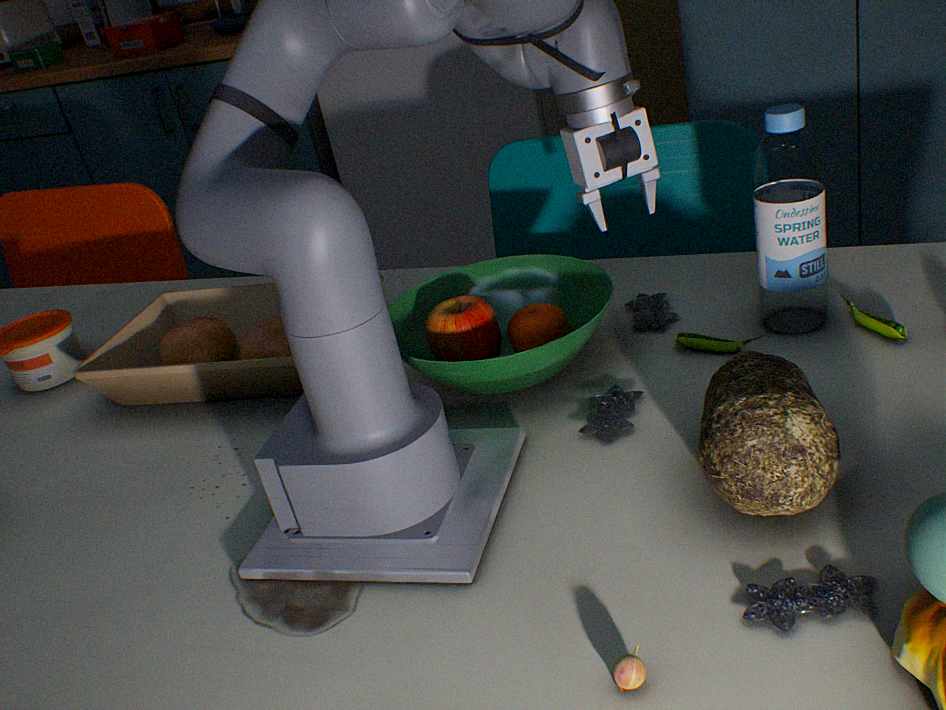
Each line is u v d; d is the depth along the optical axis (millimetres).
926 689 549
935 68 2172
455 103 2419
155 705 658
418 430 741
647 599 655
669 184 1283
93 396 1120
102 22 3225
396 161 2557
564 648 631
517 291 1055
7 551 864
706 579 661
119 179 2892
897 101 2233
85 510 900
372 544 750
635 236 1325
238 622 717
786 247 885
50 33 3252
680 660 603
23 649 738
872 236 2413
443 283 1053
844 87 2253
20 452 1030
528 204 1358
